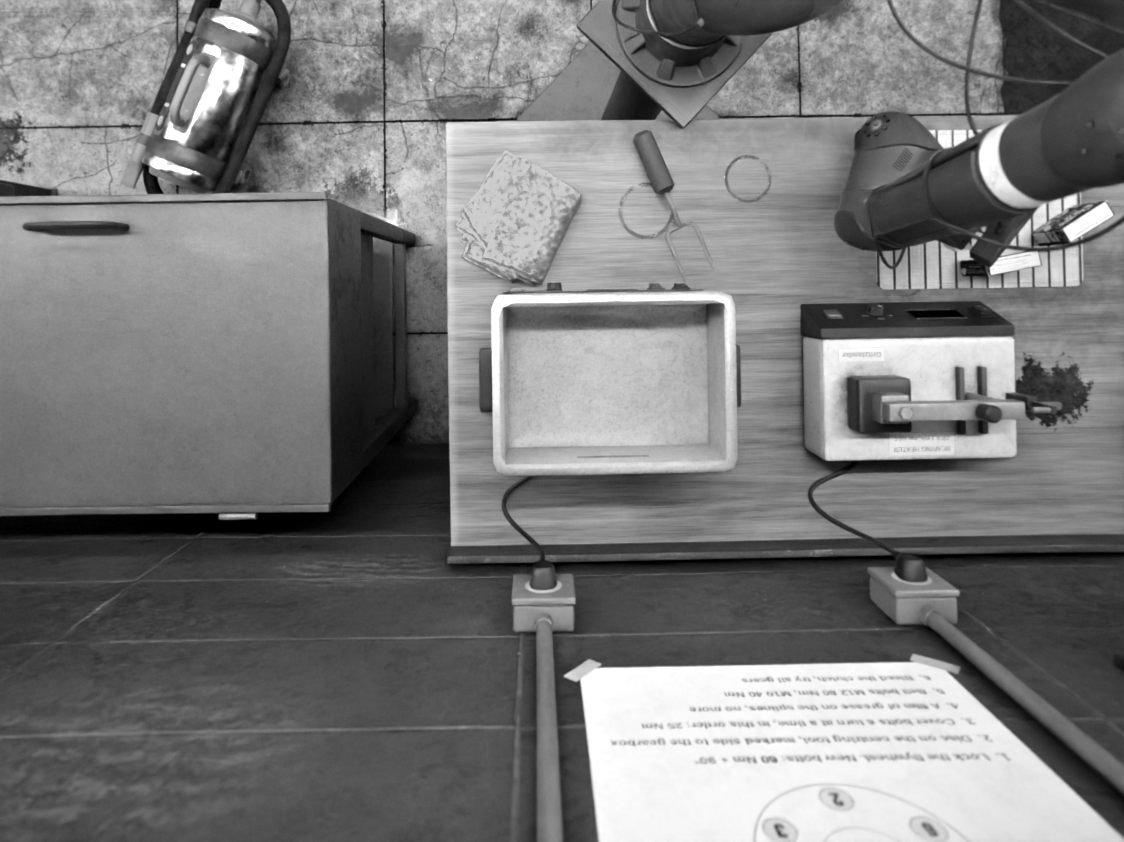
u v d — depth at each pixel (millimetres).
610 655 894
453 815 627
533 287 1224
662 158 1201
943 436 1119
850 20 2140
